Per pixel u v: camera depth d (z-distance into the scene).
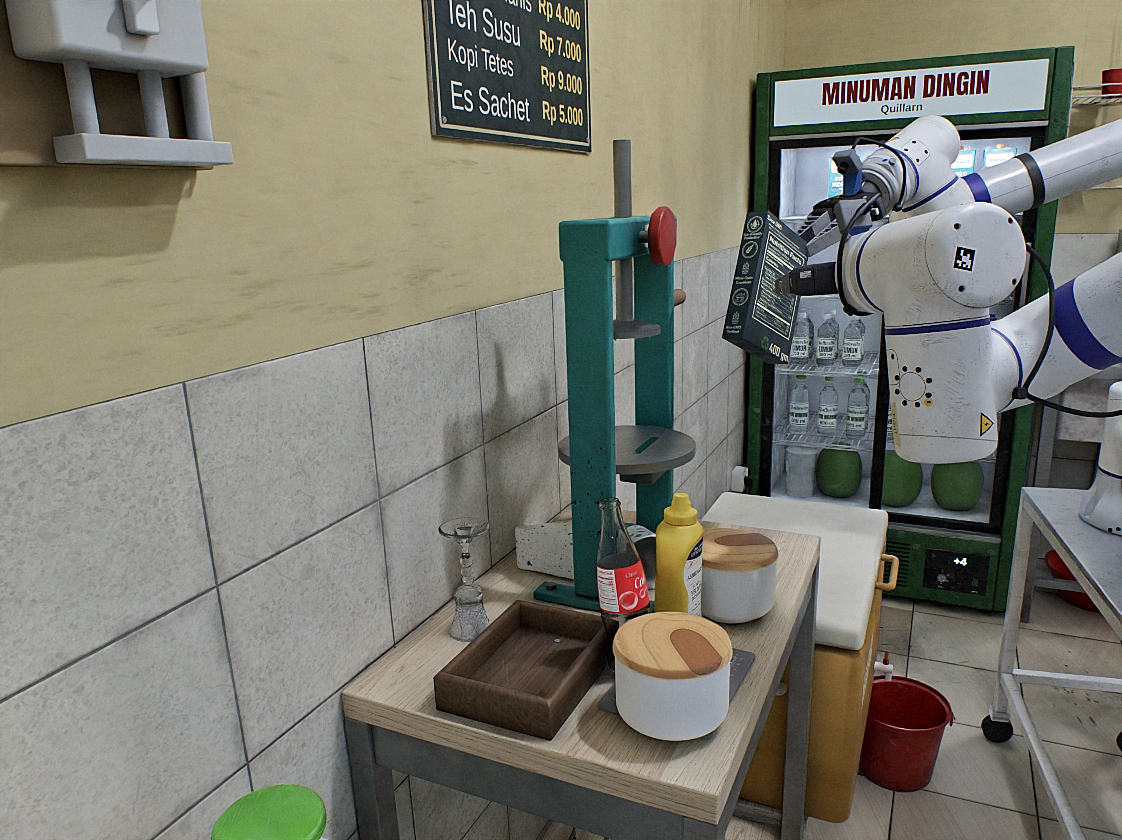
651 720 0.804
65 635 0.627
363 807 0.973
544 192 1.306
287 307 0.815
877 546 1.679
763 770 1.506
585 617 0.999
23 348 0.580
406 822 1.090
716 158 2.221
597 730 0.850
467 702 0.871
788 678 1.435
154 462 0.689
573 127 1.367
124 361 0.655
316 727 0.907
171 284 0.689
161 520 0.700
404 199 0.974
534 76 1.228
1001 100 2.217
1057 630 2.507
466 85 1.062
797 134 2.468
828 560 1.619
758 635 1.025
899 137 1.318
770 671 0.963
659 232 1.007
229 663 0.783
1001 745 1.992
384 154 0.933
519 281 1.254
